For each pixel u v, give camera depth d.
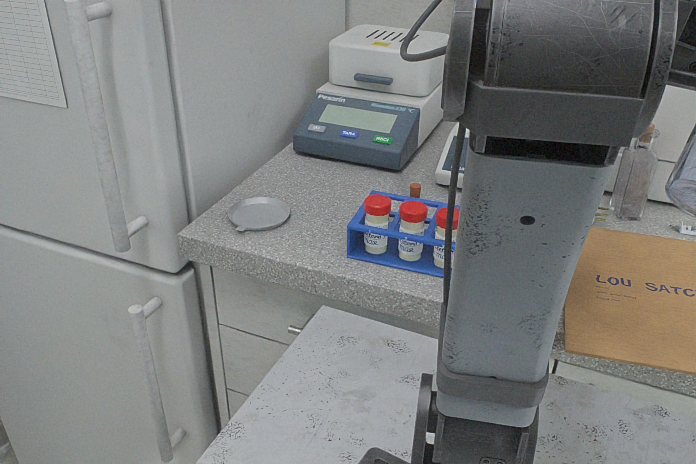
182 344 1.022
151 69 0.793
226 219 0.908
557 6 0.219
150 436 1.205
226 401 1.084
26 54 0.846
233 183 1.044
